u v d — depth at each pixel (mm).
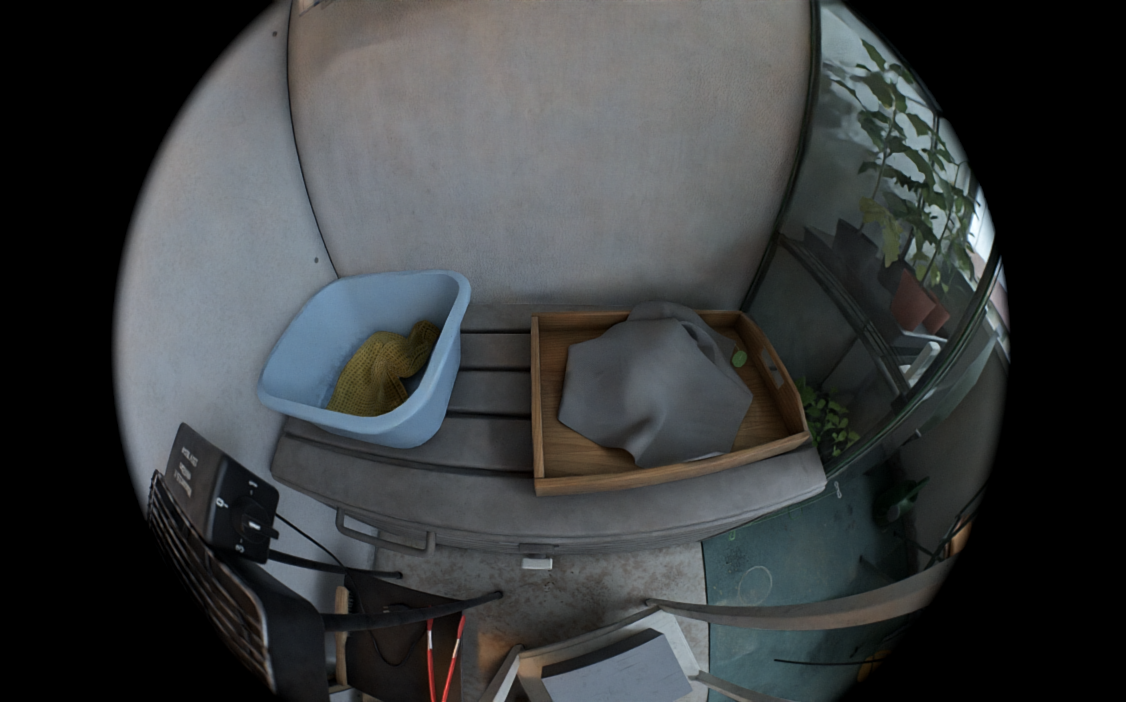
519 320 549
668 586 616
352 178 418
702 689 333
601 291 649
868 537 524
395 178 437
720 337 510
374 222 499
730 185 446
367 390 414
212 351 220
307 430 361
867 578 393
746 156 396
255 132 195
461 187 468
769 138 356
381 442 344
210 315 212
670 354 416
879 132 167
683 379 426
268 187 291
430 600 373
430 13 204
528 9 226
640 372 397
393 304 463
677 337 429
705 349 475
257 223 291
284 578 256
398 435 312
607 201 495
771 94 286
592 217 520
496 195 485
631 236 548
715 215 498
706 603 558
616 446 354
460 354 473
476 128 388
